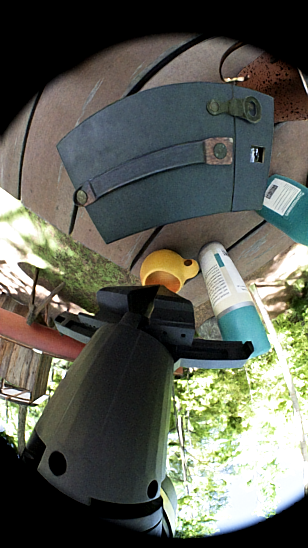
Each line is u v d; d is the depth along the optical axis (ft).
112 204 0.201
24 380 2.393
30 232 1.824
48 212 0.365
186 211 0.240
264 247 0.790
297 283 6.029
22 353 3.071
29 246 2.098
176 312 0.231
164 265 0.559
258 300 5.100
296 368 4.547
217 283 0.539
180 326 0.202
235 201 0.228
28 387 2.416
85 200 0.169
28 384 2.519
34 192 0.250
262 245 0.774
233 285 0.488
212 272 0.591
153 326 0.200
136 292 0.274
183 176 0.185
